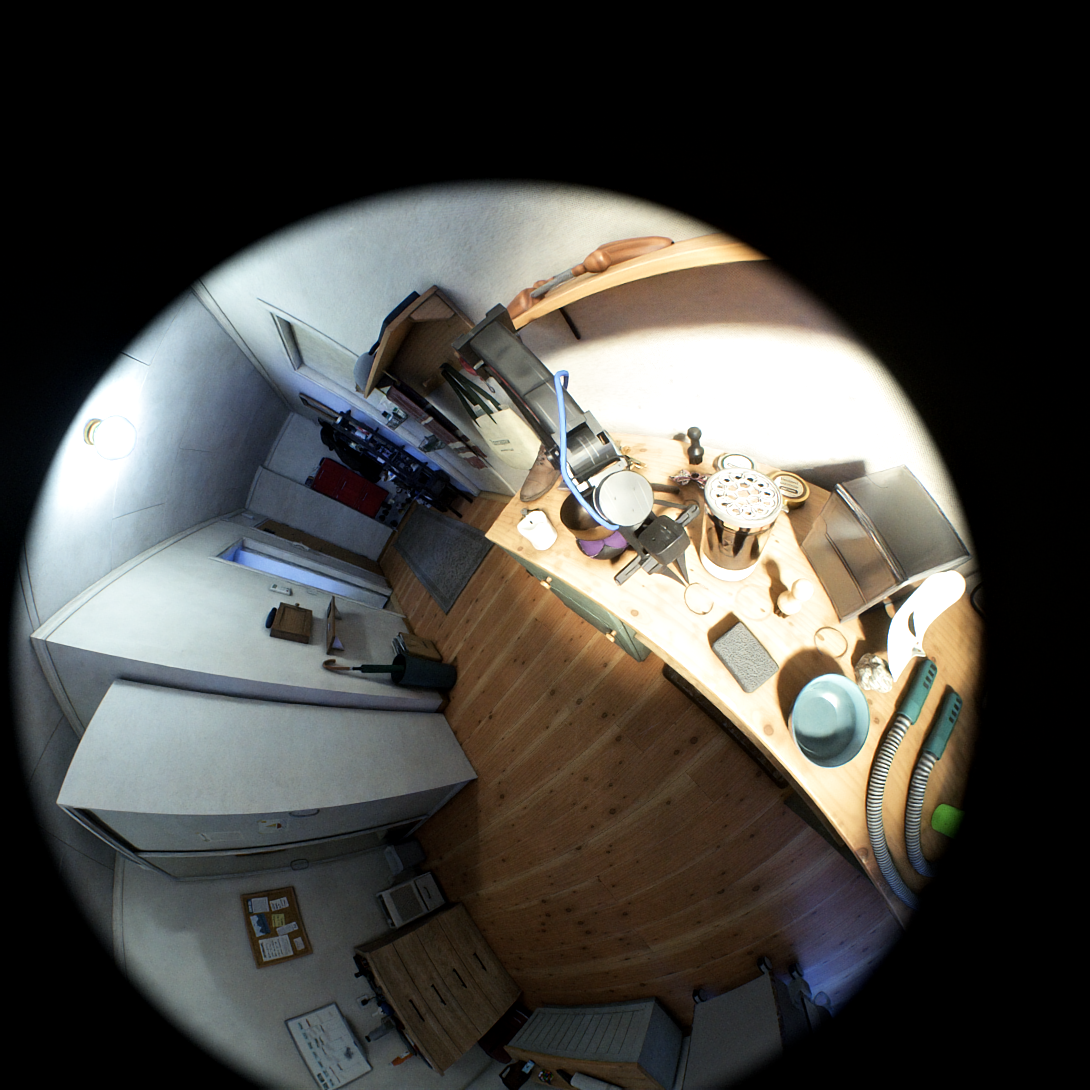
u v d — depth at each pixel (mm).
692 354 136
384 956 748
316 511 2623
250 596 1124
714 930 444
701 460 293
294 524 2540
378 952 753
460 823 1511
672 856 699
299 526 2606
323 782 827
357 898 1201
